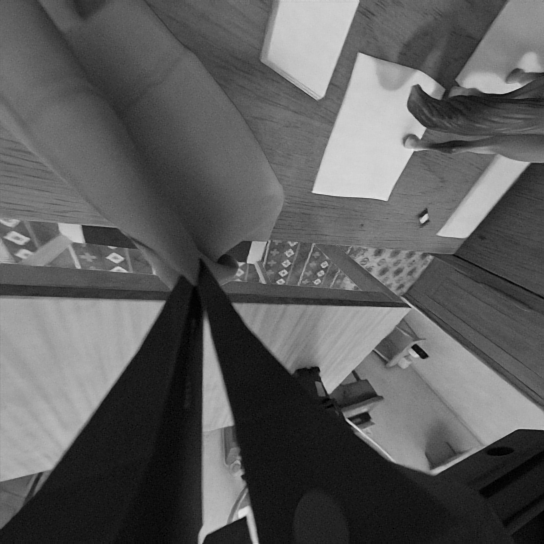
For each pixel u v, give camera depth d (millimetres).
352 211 220
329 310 270
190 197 92
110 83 70
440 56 154
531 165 274
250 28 117
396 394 1668
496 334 1452
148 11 70
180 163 84
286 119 149
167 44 72
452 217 275
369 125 169
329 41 125
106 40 68
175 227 61
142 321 185
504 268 297
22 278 154
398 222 251
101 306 163
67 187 136
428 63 155
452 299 1708
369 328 342
